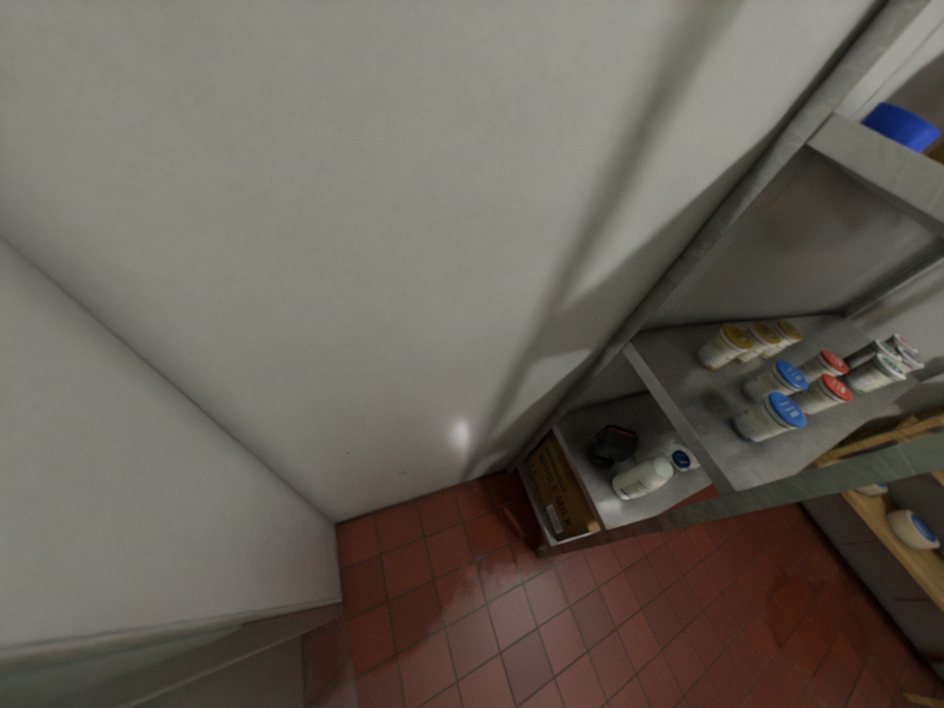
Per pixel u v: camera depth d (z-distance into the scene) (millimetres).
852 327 1325
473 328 459
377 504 1073
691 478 1026
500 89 231
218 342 315
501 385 660
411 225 292
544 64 229
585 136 285
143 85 168
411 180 259
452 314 416
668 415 580
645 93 274
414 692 901
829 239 688
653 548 1445
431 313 399
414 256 320
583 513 971
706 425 562
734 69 287
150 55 161
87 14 146
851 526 1808
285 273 283
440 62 206
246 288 281
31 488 185
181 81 172
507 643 1044
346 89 200
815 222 597
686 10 235
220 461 402
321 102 200
